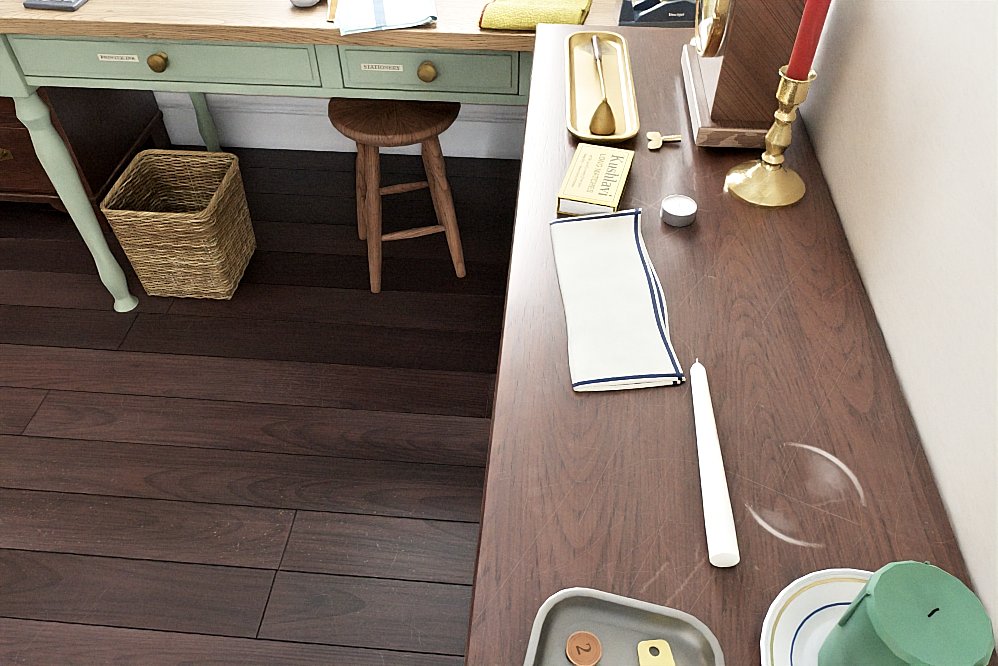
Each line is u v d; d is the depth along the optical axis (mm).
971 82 604
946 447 609
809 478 614
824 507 596
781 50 861
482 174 2304
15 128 1894
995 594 534
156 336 1841
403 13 1314
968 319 588
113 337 1840
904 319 693
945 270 627
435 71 1355
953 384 604
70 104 1910
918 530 582
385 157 2371
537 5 1329
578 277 776
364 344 1819
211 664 1303
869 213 783
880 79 775
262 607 1372
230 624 1350
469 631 531
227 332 1849
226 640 1331
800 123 987
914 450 633
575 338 718
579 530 583
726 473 618
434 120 1661
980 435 563
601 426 651
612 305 746
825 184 893
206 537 1469
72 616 1362
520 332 729
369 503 1519
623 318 733
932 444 631
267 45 1375
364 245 2075
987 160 575
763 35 851
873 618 428
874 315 757
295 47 1373
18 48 1418
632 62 1104
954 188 620
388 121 1660
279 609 1369
